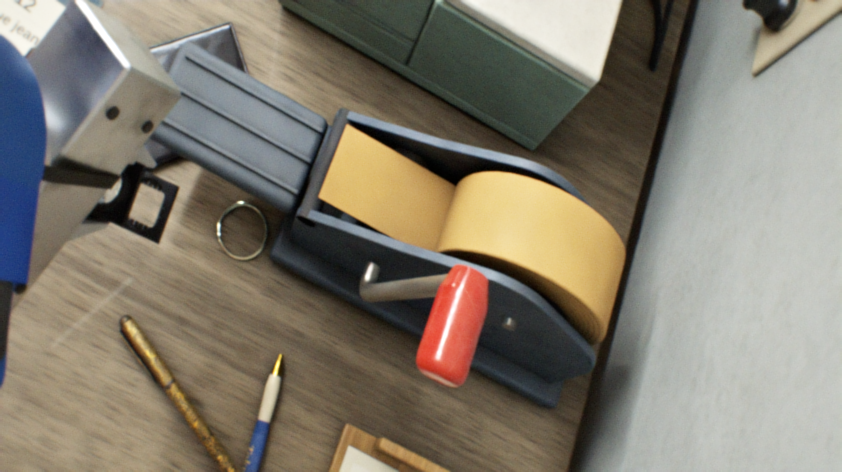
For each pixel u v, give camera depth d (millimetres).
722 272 538
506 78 581
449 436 595
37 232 364
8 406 525
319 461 567
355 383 585
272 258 576
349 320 594
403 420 588
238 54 611
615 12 553
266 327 578
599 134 684
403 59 619
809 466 386
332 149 526
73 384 538
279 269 590
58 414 531
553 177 486
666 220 660
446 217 520
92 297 552
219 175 528
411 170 529
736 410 463
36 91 311
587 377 633
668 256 630
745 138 577
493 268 485
